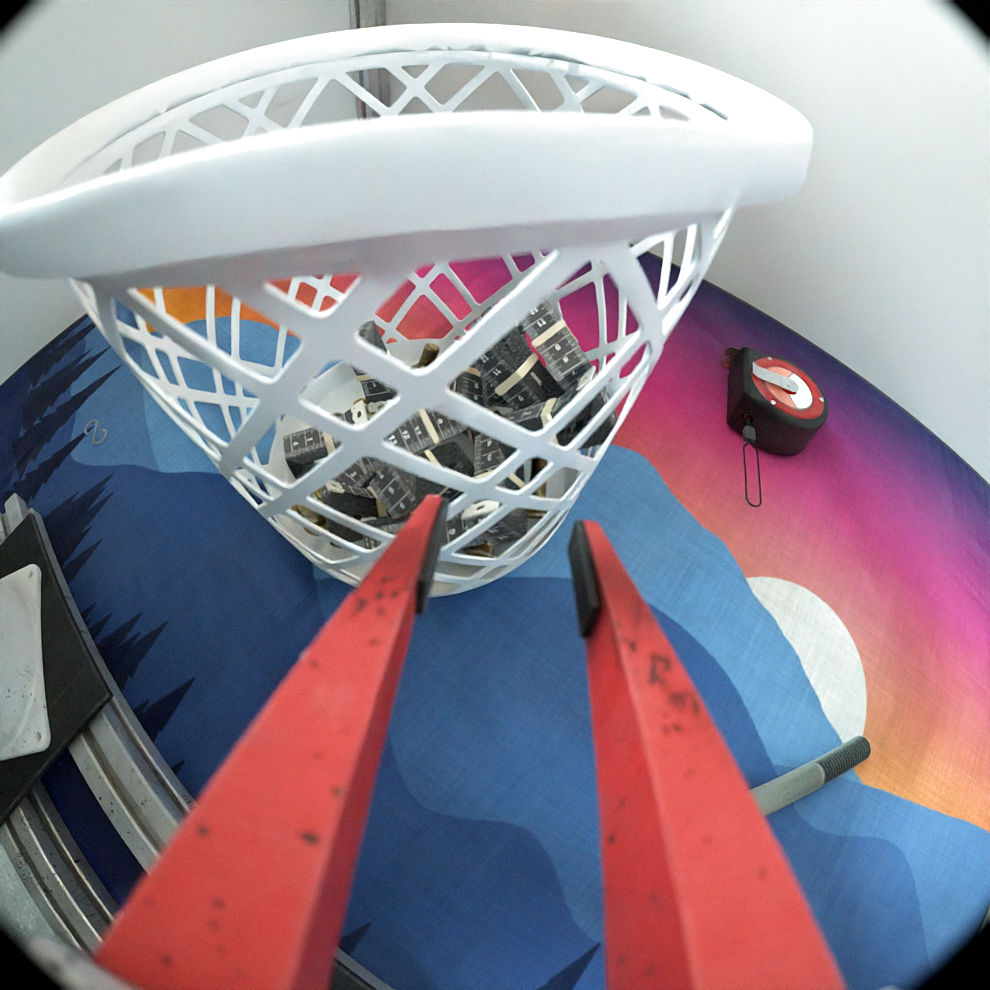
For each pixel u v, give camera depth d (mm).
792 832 202
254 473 136
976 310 287
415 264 69
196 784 209
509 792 225
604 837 55
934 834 178
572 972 162
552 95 454
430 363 316
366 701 53
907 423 405
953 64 153
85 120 107
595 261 252
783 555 311
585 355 269
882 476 359
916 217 285
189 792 205
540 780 229
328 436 297
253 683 249
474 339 87
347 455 117
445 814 216
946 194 246
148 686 237
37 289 375
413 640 272
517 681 261
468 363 93
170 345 184
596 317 449
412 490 232
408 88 215
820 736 236
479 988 156
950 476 367
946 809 187
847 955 139
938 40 146
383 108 223
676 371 412
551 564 303
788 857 193
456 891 191
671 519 325
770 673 263
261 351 406
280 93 482
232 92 169
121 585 272
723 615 286
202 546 295
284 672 254
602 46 170
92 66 257
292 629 270
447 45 194
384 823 211
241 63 162
